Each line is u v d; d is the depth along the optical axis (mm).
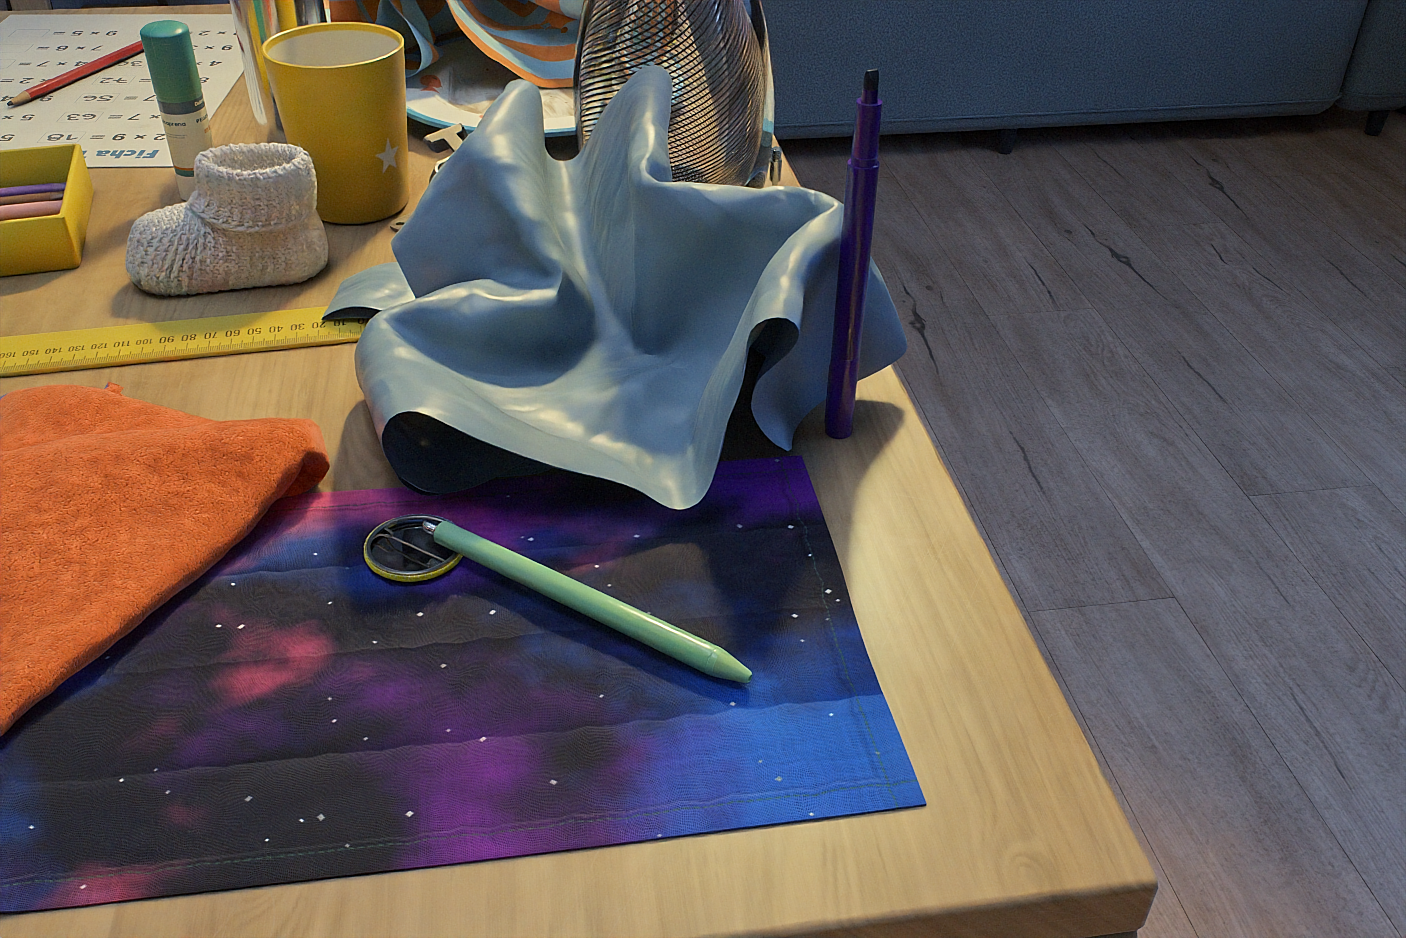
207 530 473
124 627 439
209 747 408
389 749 409
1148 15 2530
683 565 482
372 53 714
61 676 419
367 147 685
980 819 391
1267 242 2394
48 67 905
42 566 452
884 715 423
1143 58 2583
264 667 437
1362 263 2330
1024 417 1911
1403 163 2704
